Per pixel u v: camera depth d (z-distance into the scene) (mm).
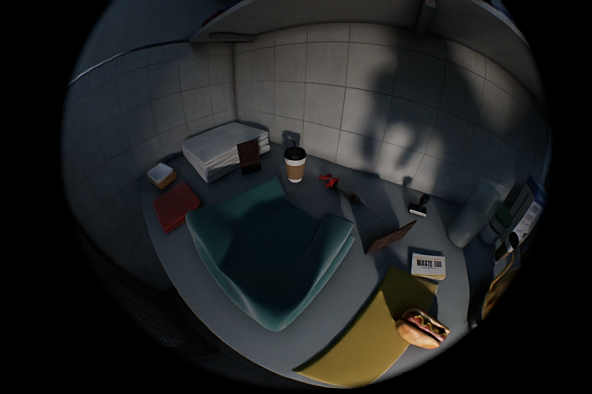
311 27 413
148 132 401
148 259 366
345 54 406
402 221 335
